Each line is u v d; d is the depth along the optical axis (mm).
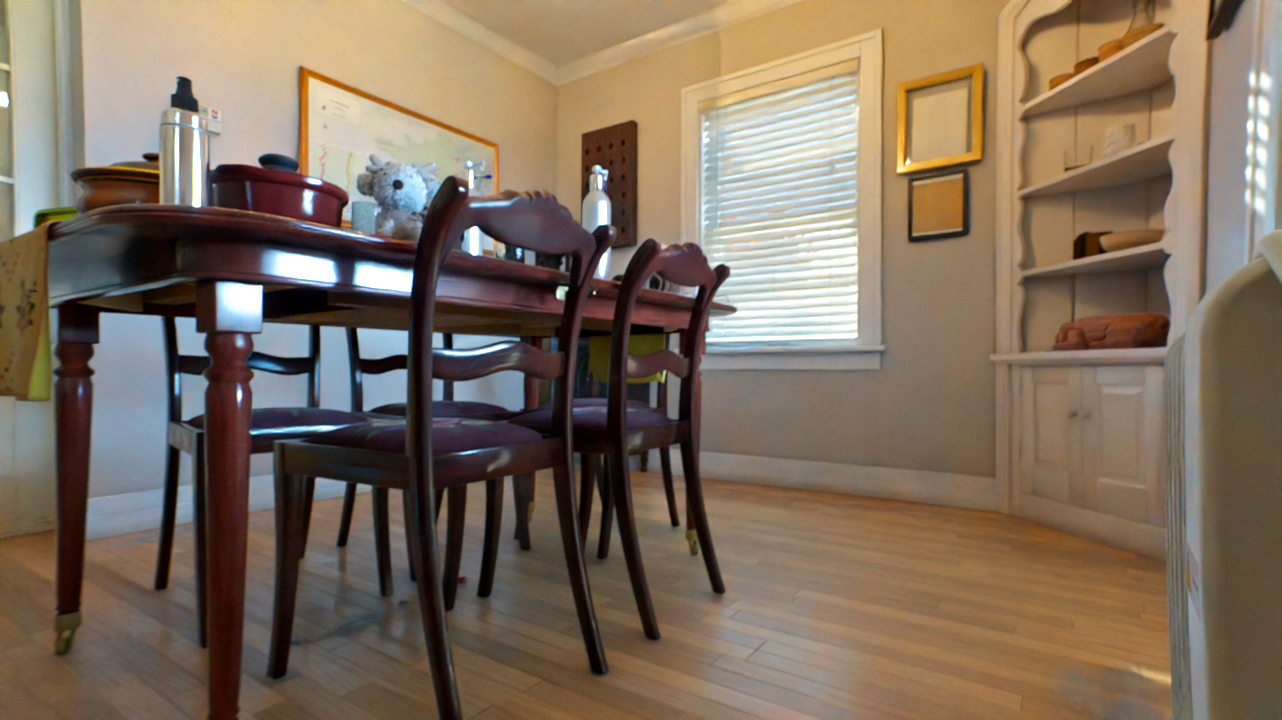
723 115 3305
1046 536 2148
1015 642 1308
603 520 1878
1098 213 2349
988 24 2576
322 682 1125
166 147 759
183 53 2305
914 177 2706
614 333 1346
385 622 1389
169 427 1517
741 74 3188
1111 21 2339
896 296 2773
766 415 3127
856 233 2903
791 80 3039
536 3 3191
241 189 845
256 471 2502
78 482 1254
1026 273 2406
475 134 3420
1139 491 1950
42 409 2161
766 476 3100
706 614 1445
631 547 1327
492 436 1116
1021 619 1429
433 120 3161
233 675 857
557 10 3252
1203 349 327
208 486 844
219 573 844
